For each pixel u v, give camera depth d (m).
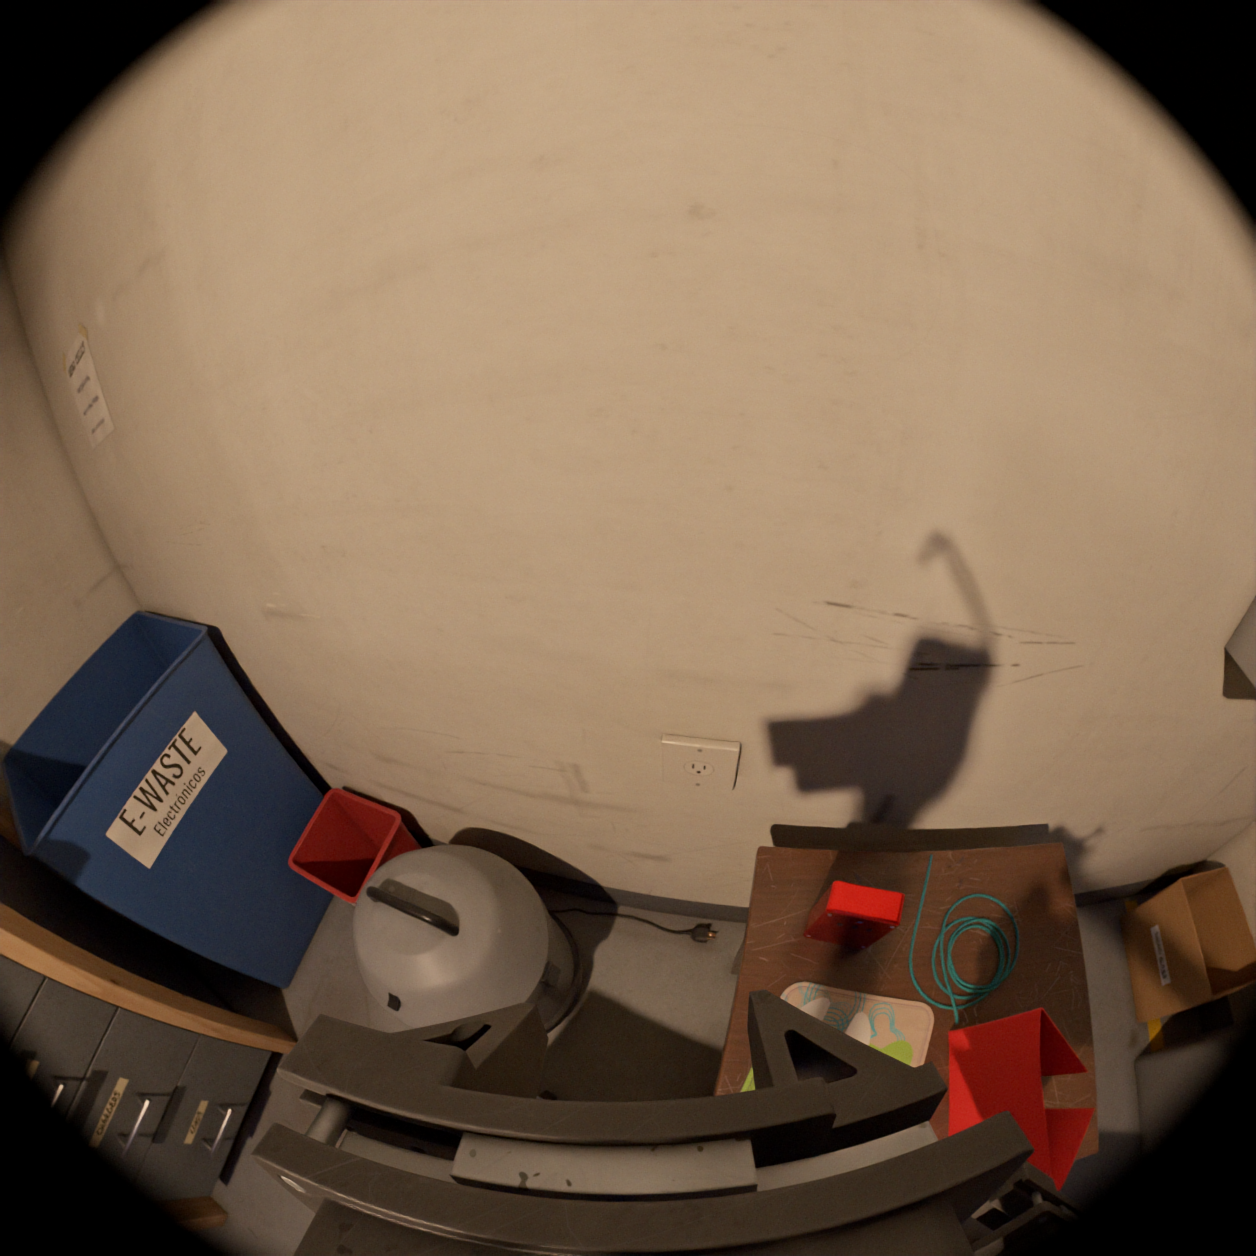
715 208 0.200
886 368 0.236
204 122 0.139
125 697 0.722
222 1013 0.486
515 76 0.149
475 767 0.674
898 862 0.437
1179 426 0.158
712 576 0.371
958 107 0.105
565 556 0.392
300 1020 0.656
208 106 0.128
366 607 0.503
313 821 0.841
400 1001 0.465
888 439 0.265
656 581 0.387
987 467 0.251
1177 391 0.145
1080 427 0.203
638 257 0.231
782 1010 0.079
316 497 0.414
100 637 0.672
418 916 0.494
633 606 0.409
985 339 0.199
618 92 0.154
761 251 0.212
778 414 0.278
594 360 0.283
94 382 0.361
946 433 0.248
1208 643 0.234
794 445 0.289
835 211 0.181
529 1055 0.076
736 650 0.412
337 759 0.857
